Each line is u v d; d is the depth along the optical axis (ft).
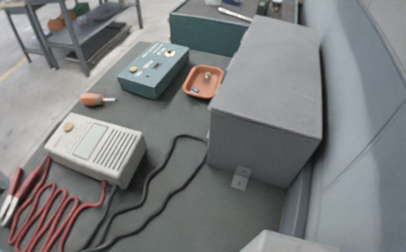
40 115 5.698
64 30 6.694
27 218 1.184
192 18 2.473
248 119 1.057
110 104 1.889
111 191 1.379
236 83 1.207
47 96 6.218
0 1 15.853
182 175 1.467
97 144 1.374
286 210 1.243
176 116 1.799
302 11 3.837
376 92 0.669
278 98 1.136
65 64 7.315
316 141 0.992
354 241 0.539
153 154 1.569
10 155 4.786
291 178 1.285
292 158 1.146
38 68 7.262
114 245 1.156
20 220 1.190
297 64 1.345
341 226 0.656
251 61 1.347
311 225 0.931
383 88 0.622
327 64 1.441
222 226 1.248
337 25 1.330
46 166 1.442
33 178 1.359
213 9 2.672
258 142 1.153
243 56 1.381
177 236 1.208
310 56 1.417
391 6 0.600
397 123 0.504
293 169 1.213
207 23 2.457
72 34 5.529
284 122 1.031
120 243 1.166
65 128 1.433
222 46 2.619
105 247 1.121
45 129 5.366
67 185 1.388
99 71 6.942
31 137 5.183
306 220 1.021
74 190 1.368
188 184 1.425
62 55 7.741
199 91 1.979
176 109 1.848
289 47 1.480
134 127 1.725
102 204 1.318
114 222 1.247
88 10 8.360
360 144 0.713
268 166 1.279
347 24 1.115
